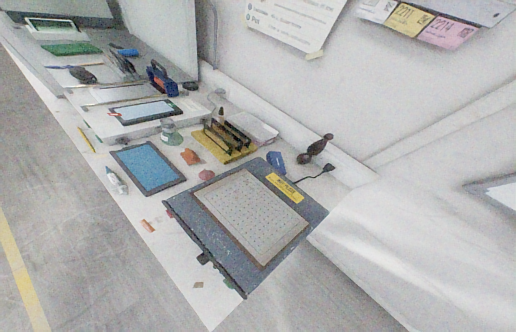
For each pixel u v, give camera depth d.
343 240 0.889
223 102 0.734
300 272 1.021
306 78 0.515
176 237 0.363
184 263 0.337
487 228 0.425
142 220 0.369
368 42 0.373
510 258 0.429
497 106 0.297
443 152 0.396
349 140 0.538
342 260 1.020
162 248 0.345
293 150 0.631
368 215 0.669
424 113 0.379
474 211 0.423
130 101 0.545
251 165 0.433
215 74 0.706
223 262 0.283
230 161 0.522
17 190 0.972
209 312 0.299
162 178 0.430
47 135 1.235
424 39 0.301
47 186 1.019
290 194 0.401
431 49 0.319
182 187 0.439
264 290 0.925
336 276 1.051
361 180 0.518
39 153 1.137
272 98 0.652
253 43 0.569
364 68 0.405
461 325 0.675
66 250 0.851
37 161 1.100
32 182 1.015
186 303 0.823
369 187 0.590
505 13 0.236
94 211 0.989
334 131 0.556
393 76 0.378
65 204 0.979
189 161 0.478
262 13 0.472
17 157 1.089
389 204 0.576
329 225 0.896
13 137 1.169
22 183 1.000
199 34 0.719
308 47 0.443
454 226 0.475
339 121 0.524
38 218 0.910
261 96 0.685
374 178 0.503
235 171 0.404
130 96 0.544
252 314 0.850
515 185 0.337
